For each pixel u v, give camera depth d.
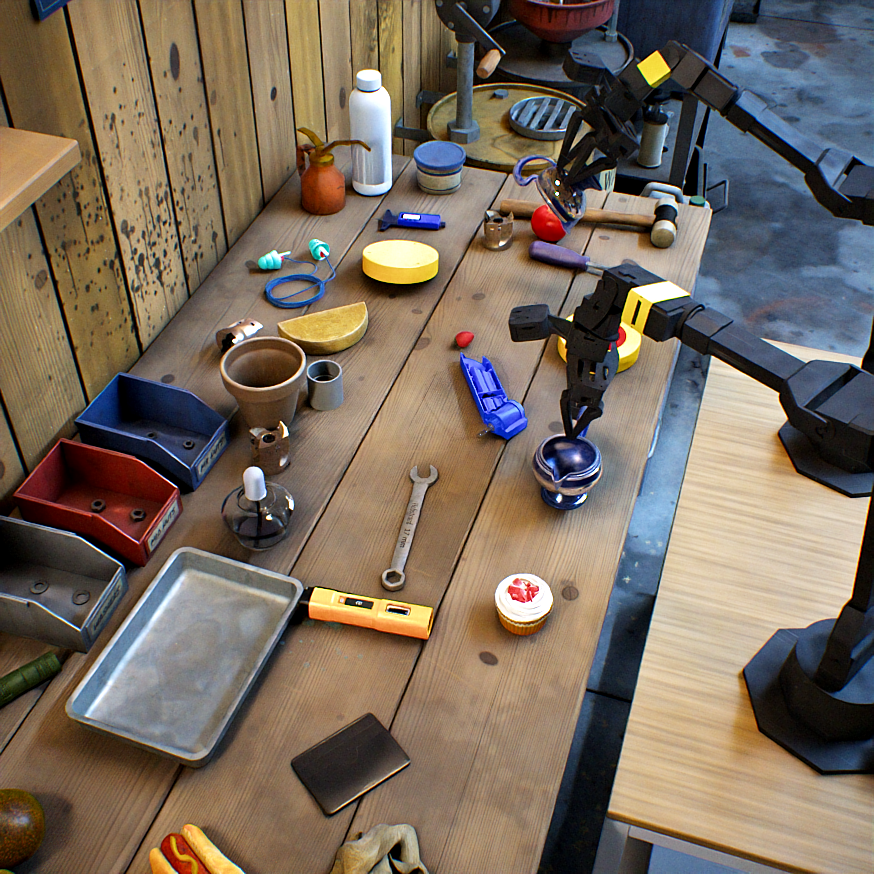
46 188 1.040
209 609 1.275
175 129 1.584
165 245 1.630
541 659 1.233
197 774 1.126
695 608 1.463
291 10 1.864
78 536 1.261
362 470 1.449
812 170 1.435
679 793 1.267
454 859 1.063
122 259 1.525
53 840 1.073
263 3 1.759
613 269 1.277
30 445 1.411
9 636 1.249
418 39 2.549
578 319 1.315
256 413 1.460
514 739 1.159
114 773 1.126
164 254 1.631
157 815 1.096
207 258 1.771
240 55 1.723
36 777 1.121
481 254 1.821
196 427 1.486
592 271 1.788
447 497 1.415
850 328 3.096
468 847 1.072
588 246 1.841
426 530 1.373
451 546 1.354
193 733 1.156
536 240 1.853
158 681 1.202
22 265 1.312
